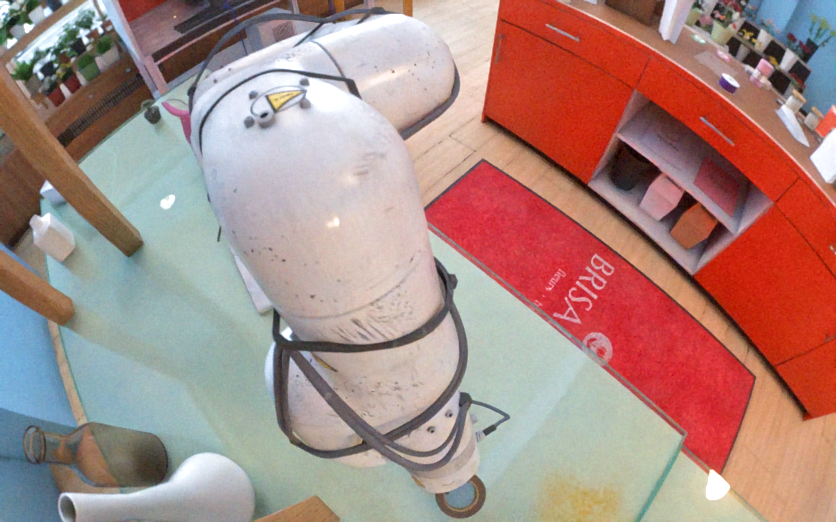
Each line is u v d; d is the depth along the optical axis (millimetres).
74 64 1559
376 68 169
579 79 1337
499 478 380
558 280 1514
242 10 1338
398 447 159
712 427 1135
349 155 98
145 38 1289
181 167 647
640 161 1449
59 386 1179
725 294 1297
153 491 226
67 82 1497
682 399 1216
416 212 129
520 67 1542
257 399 429
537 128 1728
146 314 485
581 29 1157
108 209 443
